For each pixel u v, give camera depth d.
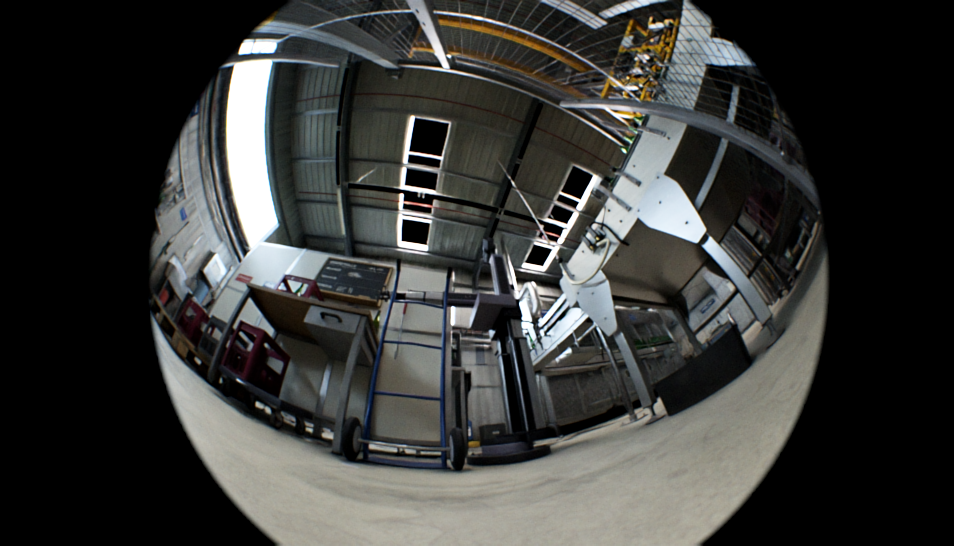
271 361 0.909
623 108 0.744
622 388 1.113
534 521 0.122
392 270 2.058
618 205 0.970
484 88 3.358
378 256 6.376
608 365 2.926
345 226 4.966
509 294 1.488
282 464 0.127
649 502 0.070
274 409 0.475
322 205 4.730
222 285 1.728
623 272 1.144
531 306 3.850
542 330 2.121
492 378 4.621
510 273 5.270
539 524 0.111
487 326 1.569
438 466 0.629
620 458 0.289
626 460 0.255
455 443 0.607
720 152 0.363
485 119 3.923
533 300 3.763
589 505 0.127
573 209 5.802
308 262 1.721
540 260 7.518
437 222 5.810
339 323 0.910
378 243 6.065
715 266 1.085
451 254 6.742
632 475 0.165
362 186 3.038
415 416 1.158
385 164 4.258
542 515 0.135
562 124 4.044
